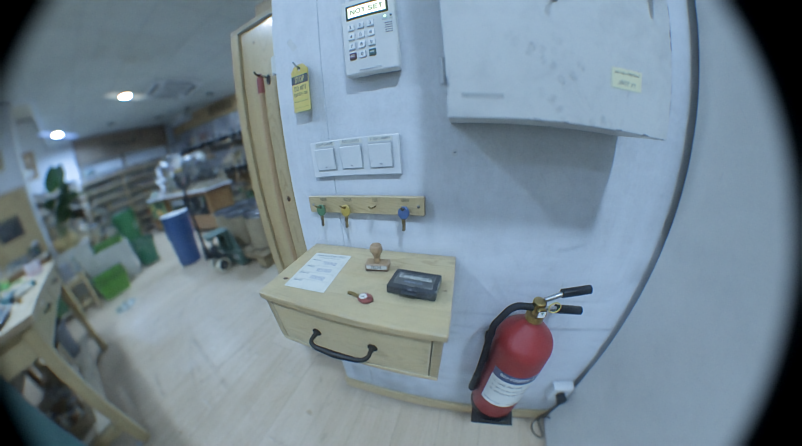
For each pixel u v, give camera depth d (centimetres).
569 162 33.8
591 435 35.2
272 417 80.0
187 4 96.1
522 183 39.0
